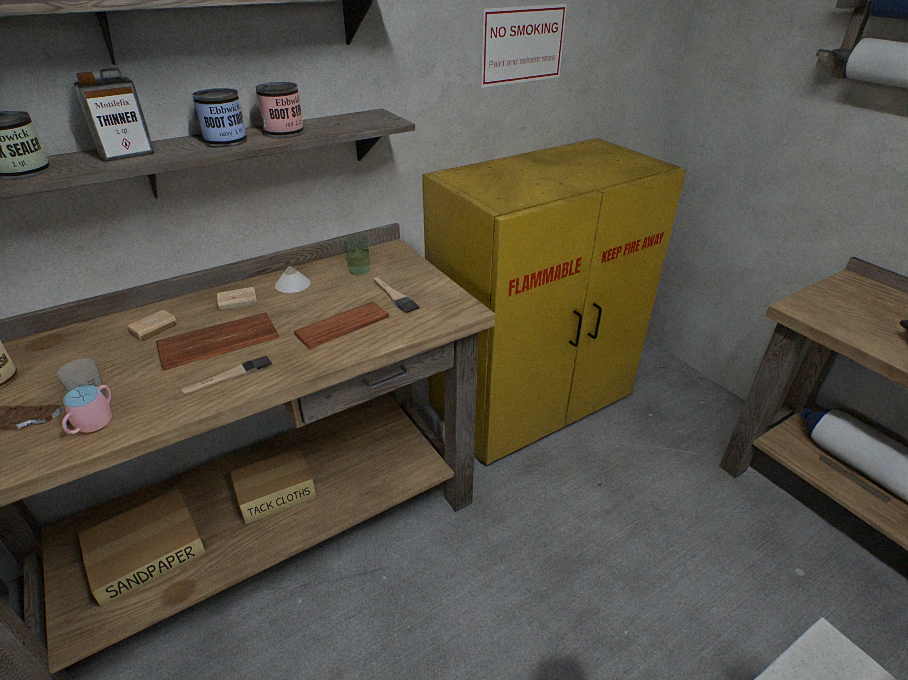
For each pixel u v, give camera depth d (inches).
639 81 93.54
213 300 68.09
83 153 56.06
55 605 64.75
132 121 53.56
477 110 79.53
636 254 85.49
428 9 68.75
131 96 52.59
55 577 67.56
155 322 62.04
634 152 88.07
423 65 71.95
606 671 67.51
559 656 68.88
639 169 81.62
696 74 94.97
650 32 89.58
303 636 70.65
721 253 101.55
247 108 63.30
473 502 87.55
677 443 98.06
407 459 83.16
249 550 70.69
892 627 72.05
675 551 80.78
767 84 85.86
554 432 100.04
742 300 100.93
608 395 102.43
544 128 87.62
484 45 75.05
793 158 86.02
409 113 74.18
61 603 64.94
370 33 66.47
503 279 72.48
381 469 81.57
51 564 68.95
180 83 58.65
